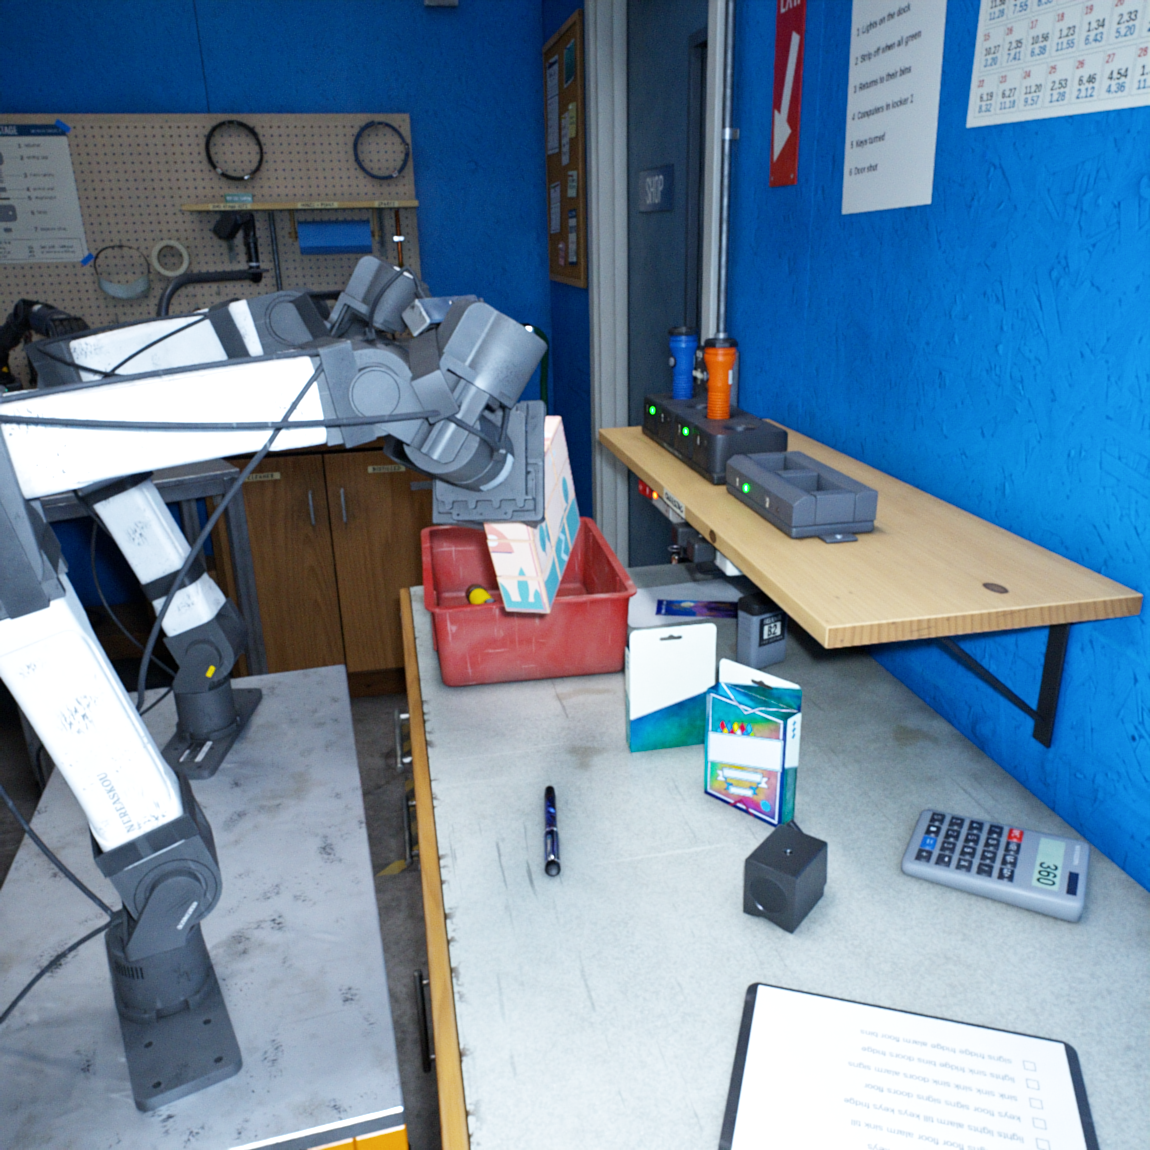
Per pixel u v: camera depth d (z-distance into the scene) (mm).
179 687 1061
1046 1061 659
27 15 2881
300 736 1119
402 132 3159
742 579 1581
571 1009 719
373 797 2663
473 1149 611
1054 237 878
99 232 3082
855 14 1187
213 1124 633
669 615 1438
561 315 3278
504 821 949
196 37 2983
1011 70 913
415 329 893
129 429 585
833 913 812
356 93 3120
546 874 869
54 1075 672
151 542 1022
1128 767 844
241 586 2404
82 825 958
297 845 919
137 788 653
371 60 3097
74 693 618
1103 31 797
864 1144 603
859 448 1278
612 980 745
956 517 1024
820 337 1363
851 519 966
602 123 2530
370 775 2772
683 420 1265
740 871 868
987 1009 710
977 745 1068
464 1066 672
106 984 753
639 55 2375
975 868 840
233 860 899
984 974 743
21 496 553
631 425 2772
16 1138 626
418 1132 1670
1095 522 858
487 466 716
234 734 1108
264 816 966
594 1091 650
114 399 577
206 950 773
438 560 1507
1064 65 844
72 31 2915
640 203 2468
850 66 1210
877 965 755
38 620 587
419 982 1264
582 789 1000
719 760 960
